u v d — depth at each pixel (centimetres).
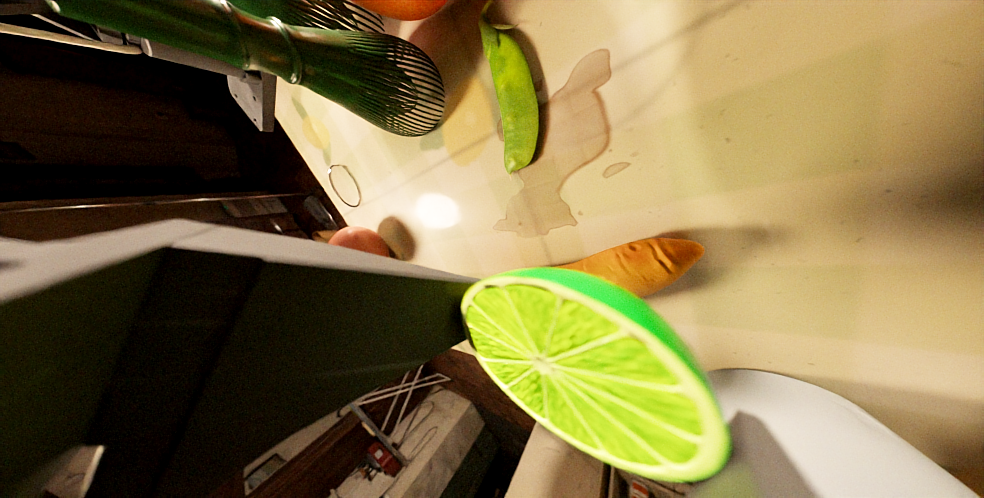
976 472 8.3
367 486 204.0
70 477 167.8
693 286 10.3
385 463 193.6
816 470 6.6
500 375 5.6
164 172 313.2
